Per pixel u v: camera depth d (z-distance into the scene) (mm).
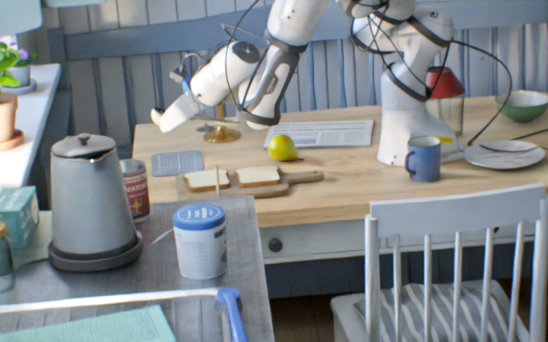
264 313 2293
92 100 4471
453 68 4523
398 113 3351
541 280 2927
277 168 3327
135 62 4438
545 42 4515
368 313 2905
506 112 3607
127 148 4246
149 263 2527
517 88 4510
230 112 4519
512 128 3600
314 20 3062
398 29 3277
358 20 3304
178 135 3720
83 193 2476
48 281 2478
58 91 4358
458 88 3663
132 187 2700
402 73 3313
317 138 3598
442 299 3219
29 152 3186
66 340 2245
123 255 2520
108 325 2289
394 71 3332
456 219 2816
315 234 3217
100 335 2255
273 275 4146
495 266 4189
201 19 4346
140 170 2700
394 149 3380
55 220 2523
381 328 3117
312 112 3842
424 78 3345
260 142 3620
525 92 3708
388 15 3170
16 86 3645
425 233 2823
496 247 4168
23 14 2093
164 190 3320
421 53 3288
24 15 2094
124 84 4460
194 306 2355
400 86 3323
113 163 2500
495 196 2817
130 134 4519
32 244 2650
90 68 4434
